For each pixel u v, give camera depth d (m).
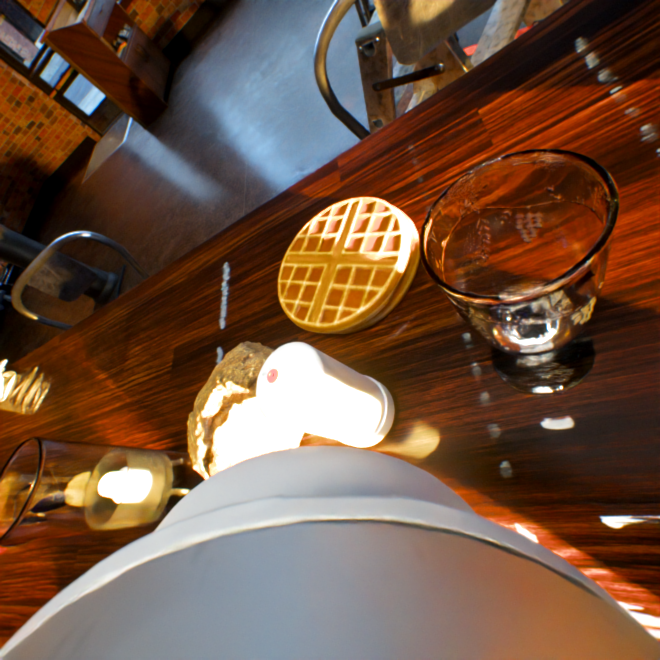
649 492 0.228
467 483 0.285
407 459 0.319
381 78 0.983
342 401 0.257
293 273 0.441
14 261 2.734
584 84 0.354
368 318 0.368
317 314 0.397
